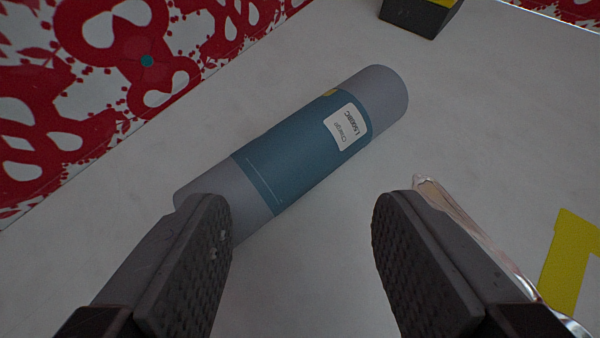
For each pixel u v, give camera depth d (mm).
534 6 249
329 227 152
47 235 157
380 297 133
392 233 74
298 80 216
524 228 147
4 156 138
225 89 214
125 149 187
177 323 52
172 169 177
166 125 197
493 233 147
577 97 195
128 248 151
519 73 210
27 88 129
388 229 78
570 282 132
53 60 130
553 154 171
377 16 258
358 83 146
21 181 152
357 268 140
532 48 225
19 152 142
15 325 133
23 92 128
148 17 155
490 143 177
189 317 58
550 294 130
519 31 237
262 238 151
